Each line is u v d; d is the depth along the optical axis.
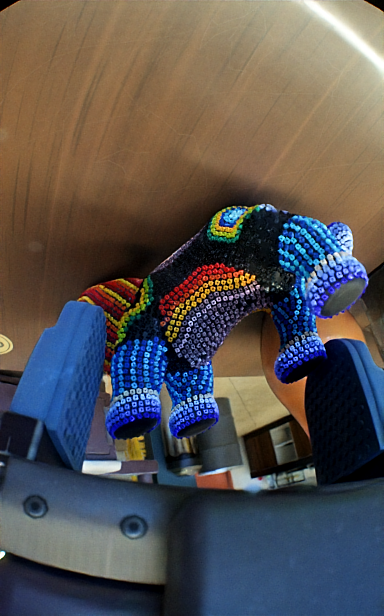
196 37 0.066
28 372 0.070
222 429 2.904
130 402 0.098
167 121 0.092
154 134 0.095
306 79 0.081
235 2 0.055
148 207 0.124
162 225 0.134
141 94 0.081
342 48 0.068
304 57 0.073
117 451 5.237
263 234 0.097
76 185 0.107
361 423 0.080
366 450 0.074
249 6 0.057
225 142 0.103
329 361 0.107
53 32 0.054
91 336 0.088
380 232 0.159
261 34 0.066
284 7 0.056
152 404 0.100
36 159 0.092
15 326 0.176
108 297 0.125
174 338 0.112
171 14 0.058
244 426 4.978
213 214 0.133
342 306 0.084
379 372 0.090
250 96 0.087
